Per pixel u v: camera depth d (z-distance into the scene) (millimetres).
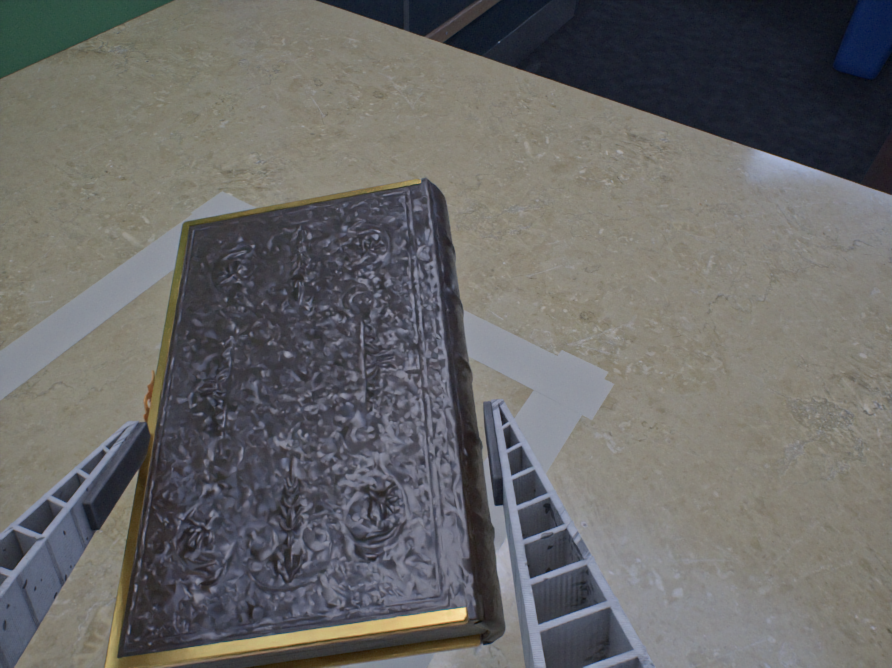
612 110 791
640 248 635
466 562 147
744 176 716
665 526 454
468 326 563
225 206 650
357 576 149
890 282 618
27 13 778
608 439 497
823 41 2711
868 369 550
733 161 733
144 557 159
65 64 810
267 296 199
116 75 798
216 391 182
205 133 729
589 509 460
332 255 204
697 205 681
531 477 146
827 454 496
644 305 587
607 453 489
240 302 199
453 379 175
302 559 153
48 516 146
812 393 532
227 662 157
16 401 498
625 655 101
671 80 2461
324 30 891
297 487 163
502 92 807
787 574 435
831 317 586
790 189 704
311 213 216
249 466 168
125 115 745
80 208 641
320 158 707
